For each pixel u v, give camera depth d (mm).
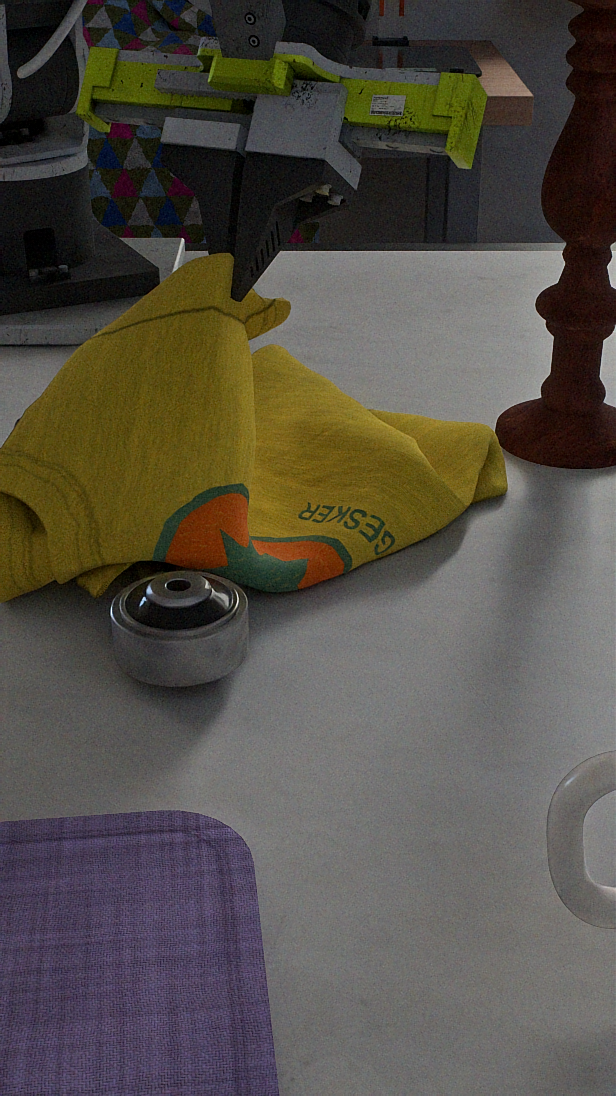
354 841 421
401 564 578
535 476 657
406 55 1693
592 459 662
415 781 448
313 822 429
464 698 490
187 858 410
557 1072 344
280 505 600
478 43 1911
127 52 607
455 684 498
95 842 416
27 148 840
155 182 1592
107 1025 353
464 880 406
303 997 365
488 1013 361
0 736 469
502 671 506
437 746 465
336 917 392
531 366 789
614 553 588
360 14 579
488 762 457
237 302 592
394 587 561
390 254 993
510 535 602
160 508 525
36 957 374
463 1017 359
